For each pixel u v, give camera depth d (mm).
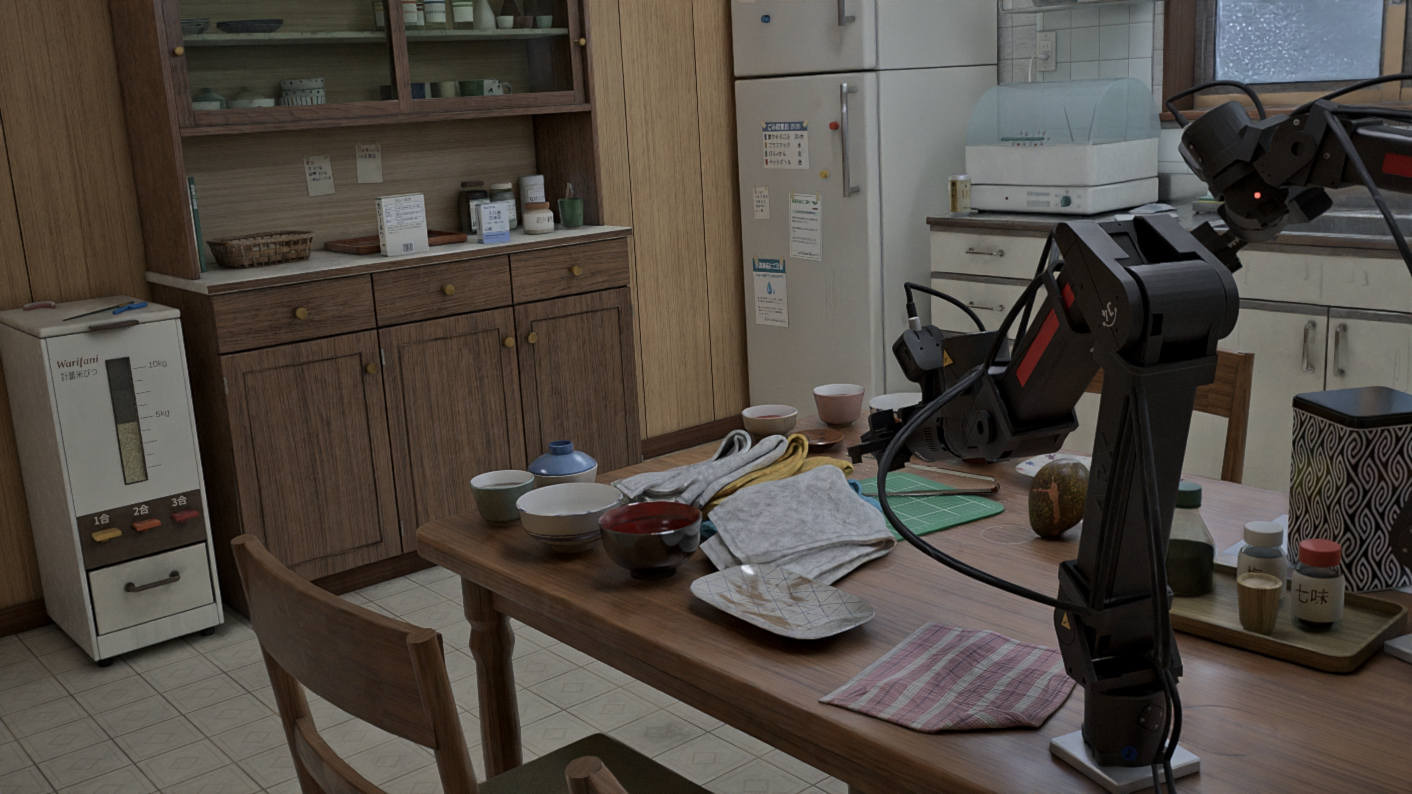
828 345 4501
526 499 1627
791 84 4403
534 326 3772
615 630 1374
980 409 1158
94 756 2712
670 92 4538
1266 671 1184
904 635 1303
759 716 1214
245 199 3620
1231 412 1994
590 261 3868
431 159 3970
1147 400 924
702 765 2541
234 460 3255
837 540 1483
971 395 1194
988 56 4525
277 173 3669
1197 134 1253
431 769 2583
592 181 3995
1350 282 3225
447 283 3570
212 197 3561
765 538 1497
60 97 3296
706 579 1433
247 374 3244
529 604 1503
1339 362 3282
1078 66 4329
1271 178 1198
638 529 1552
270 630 1312
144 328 3077
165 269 3376
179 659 3174
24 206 3277
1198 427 3612
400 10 3501
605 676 2953
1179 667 1015
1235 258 1343
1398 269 3133
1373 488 1320
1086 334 995
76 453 3017
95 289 3412
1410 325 3136
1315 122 1159
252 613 1381
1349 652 1170
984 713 1113
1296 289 3331
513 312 3727
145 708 2920
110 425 3058
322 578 3494
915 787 1071
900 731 1112
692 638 1323
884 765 1095
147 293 3498
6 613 3368
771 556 1463
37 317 3109
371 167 3846
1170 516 976
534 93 3824
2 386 3300
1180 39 4106
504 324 3705
